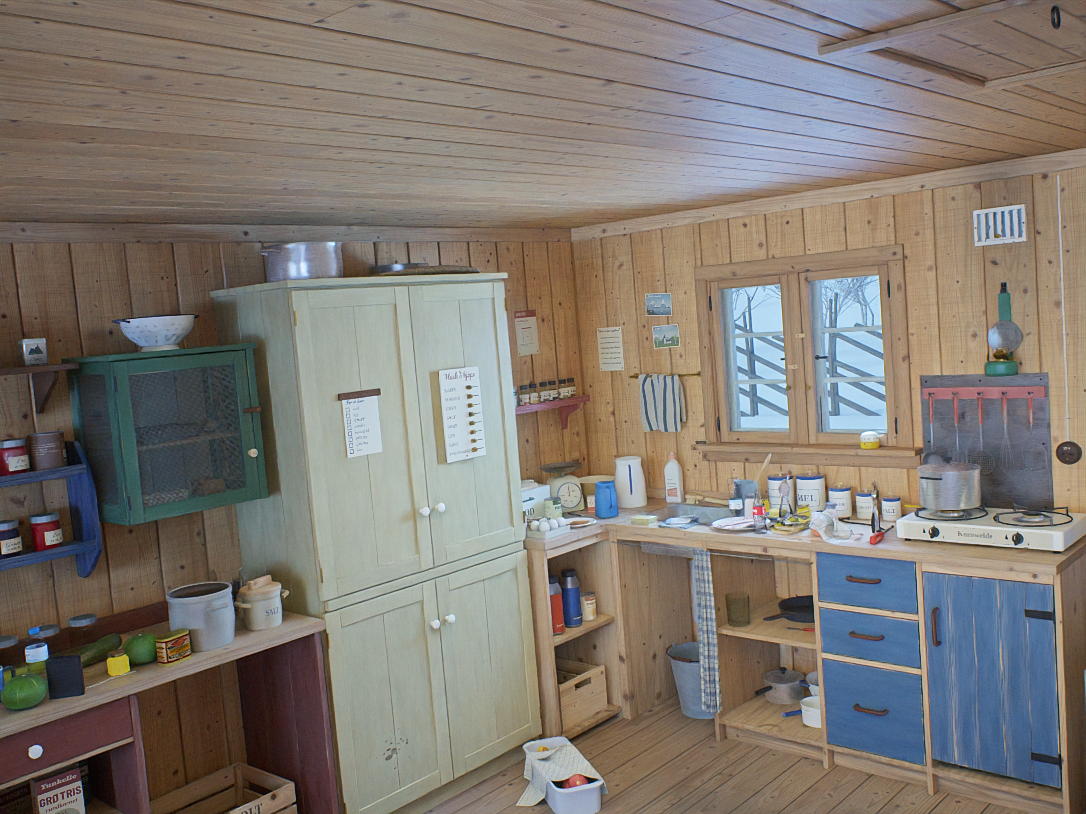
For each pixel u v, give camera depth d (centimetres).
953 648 352.9
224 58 155.7
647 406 485.5
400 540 370.8
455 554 389.7
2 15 128.3
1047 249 367.5
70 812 291.6
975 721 350.8
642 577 461.1
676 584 480.4
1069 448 367.5
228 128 206.7
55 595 328.9
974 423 391.3
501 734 408.3
